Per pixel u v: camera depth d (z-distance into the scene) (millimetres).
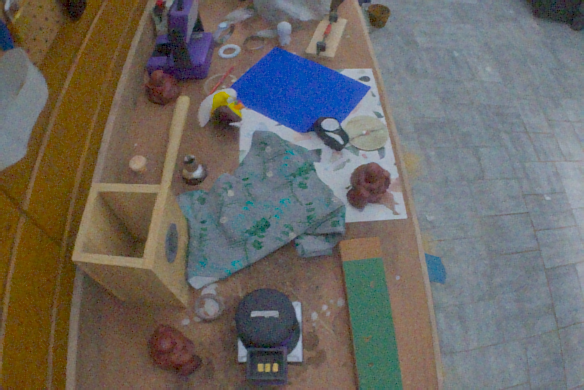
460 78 2231
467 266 1651
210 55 977
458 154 1948
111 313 684
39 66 526
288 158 810
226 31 1072
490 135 2011
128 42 920
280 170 810
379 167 737
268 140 832
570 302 1527
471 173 1890
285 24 971
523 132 2024
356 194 763
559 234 1704
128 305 693
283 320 560
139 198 595
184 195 757
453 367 1436
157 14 980
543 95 2182
